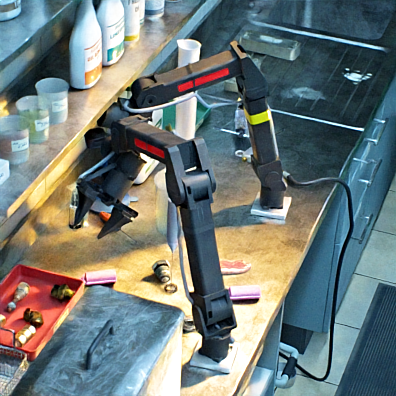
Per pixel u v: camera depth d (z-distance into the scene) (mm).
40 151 2254
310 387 3620
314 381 3644
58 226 2767
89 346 1970
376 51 3680
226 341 2351
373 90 3441
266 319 2515
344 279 3759
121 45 2593
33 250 2681
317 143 3161
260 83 2614
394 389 3629
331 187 2977
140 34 2718
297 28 3779
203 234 2289
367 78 3519
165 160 2260
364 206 3818
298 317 3673
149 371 1935
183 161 2277
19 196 2119
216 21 3728
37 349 2346
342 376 3669
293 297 3638
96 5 2778
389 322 3904
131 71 2558
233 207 2875
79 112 2392
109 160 2518
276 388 3609
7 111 2379
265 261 2693
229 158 3071
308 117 3279
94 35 2435
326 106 3356
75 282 2547
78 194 2477
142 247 2713
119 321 2029
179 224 2320
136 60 2604
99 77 2515
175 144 2259
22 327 2443
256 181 2982
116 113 2568
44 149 2261
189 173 2270
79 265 2642
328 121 3265
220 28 3748
